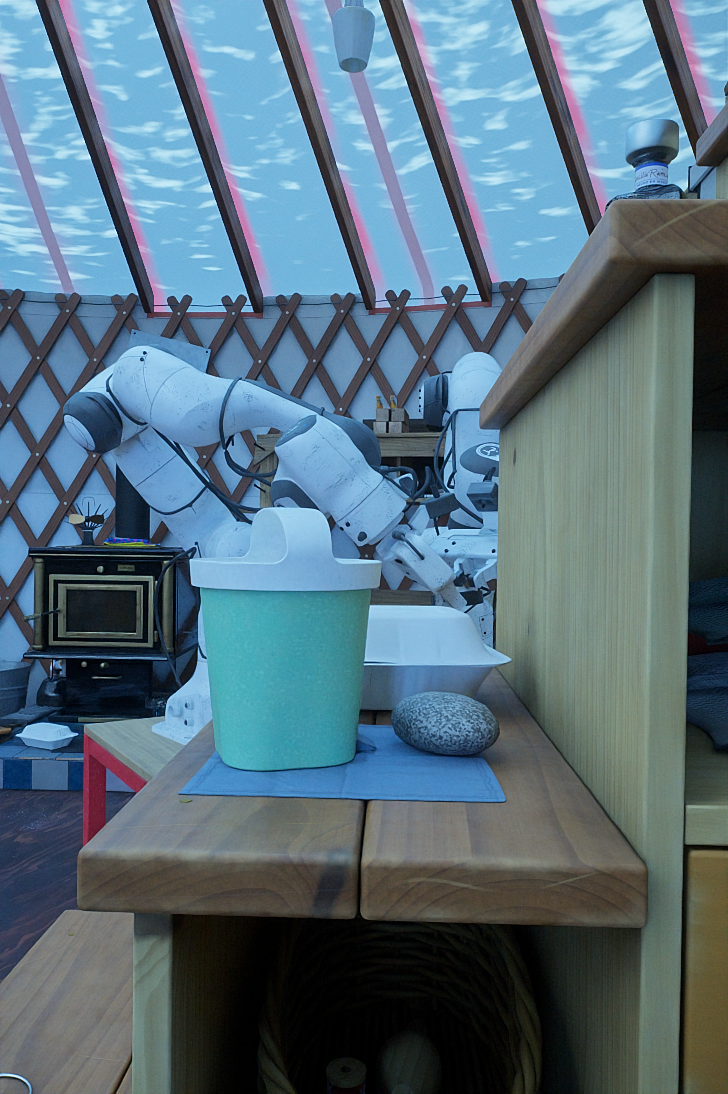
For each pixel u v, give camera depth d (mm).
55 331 4666
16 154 3767
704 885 375
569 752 536
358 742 530
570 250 4073
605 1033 436
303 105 3369
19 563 4696
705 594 601
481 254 4182
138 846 378
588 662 487
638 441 393
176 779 482
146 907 372
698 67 3049
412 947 754
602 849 383
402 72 3297
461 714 520
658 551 373
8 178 3895
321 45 3222
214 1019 480
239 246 4177
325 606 489
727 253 359
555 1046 566
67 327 4711
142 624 3766
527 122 3403
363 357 4583
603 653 452
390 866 368
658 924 376
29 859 2571
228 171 3874
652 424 373
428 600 4305
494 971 654
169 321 4699
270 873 370
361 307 4610
